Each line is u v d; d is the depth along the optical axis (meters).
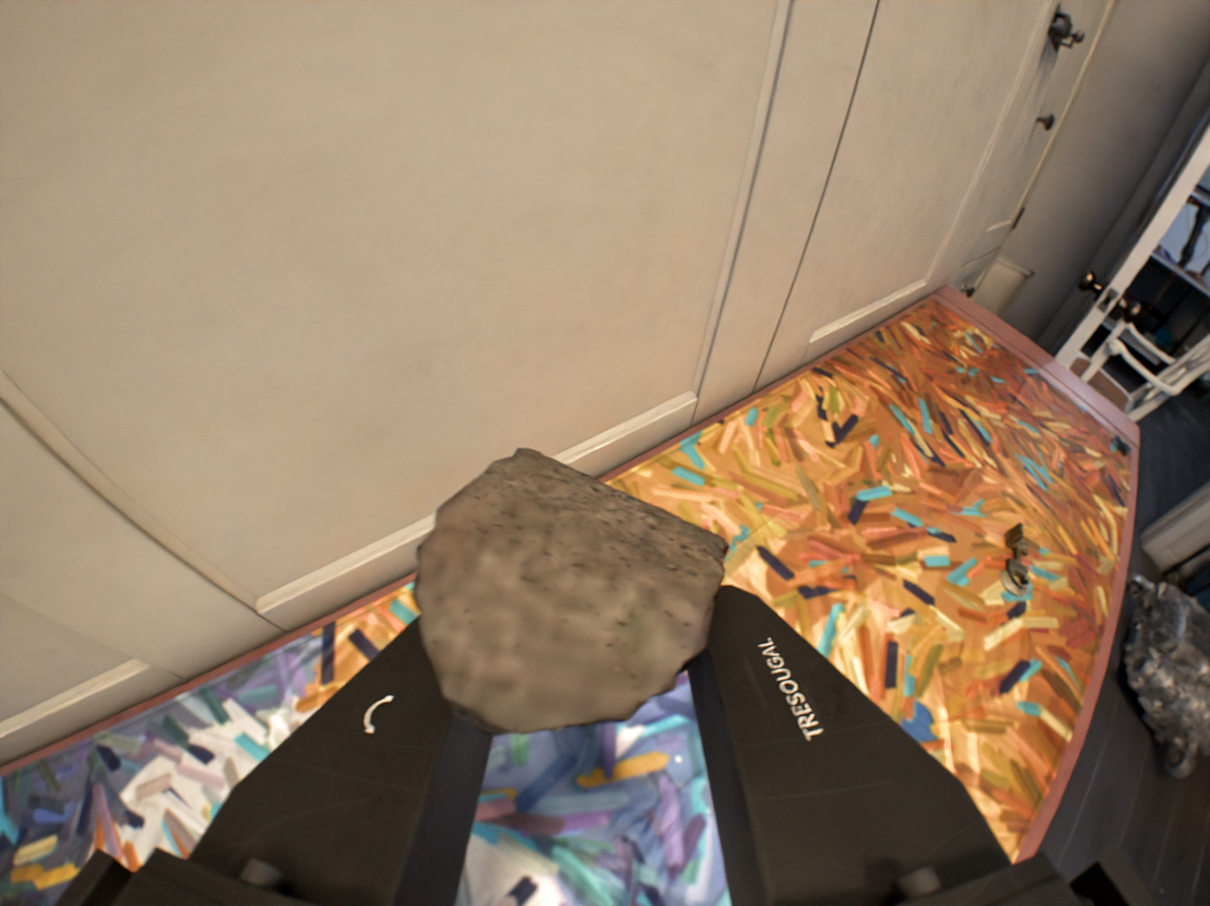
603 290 0.250
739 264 0.295
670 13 0.150
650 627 0.065
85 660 0.172
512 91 0.145
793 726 0.060
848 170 0.290
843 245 0.365
